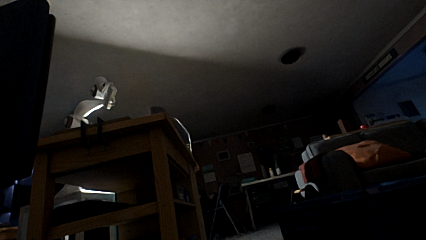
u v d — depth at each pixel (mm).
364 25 3447
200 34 2873
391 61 4127
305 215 742
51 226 1072
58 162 1140
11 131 379
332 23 3239
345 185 1559
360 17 3263
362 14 3216
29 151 408
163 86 3743
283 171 3972
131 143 1156
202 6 2509
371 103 5561
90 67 3002
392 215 623
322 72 4487
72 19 2342
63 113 3861
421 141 2245
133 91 3694
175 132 1292
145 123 1102
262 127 6699
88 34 2537
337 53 3979
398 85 5693
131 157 1213
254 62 3676
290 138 6546
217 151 6518
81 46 2667
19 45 459
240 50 3325
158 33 2718
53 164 1137
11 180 396
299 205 776
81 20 2370
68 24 2384
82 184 1399
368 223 582
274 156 4278
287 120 6705
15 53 450
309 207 706
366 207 594
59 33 2460
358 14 3197
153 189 1175
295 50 3551
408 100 5522
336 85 5197
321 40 3538
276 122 6688
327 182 1719
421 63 5117
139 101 4009
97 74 3151
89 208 1114
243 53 3404
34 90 434
